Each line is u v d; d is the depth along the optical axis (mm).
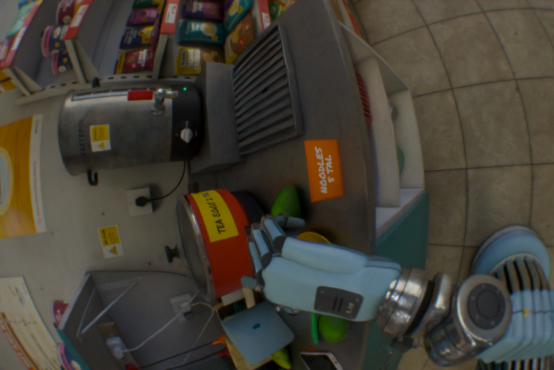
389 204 536
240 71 491
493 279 74
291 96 328
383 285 125
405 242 466
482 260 455
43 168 323
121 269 500
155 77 530
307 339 412
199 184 680
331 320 284
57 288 311
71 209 401
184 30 581
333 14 257
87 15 208
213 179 714
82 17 179
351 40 412
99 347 248
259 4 472
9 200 200
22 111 223
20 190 245
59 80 308
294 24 313
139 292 529
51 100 318
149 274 564
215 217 373
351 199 287
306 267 153
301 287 151
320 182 285
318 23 270
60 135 234
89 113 277
